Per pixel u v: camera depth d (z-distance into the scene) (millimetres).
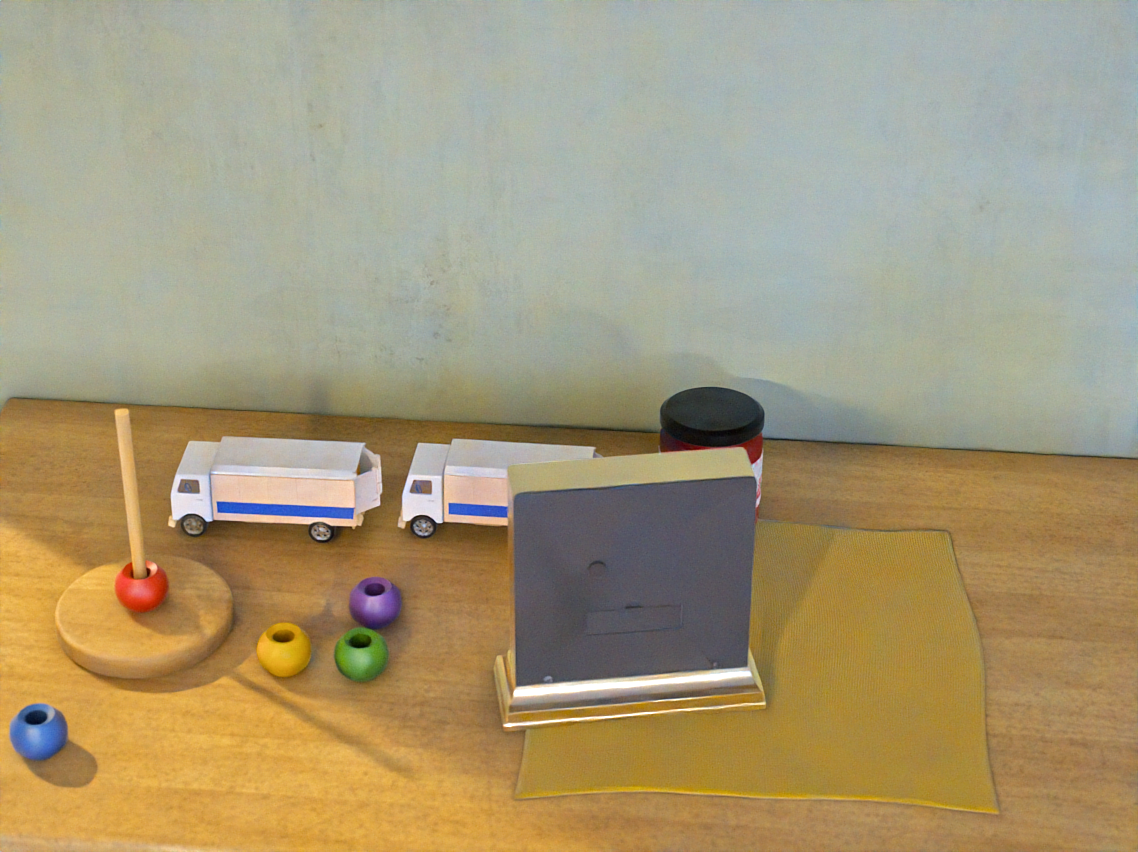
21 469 1462
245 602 1341
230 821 1177
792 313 1454
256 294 1482
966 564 1381
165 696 1265
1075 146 1374
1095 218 1399
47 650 1300
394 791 1198
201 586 1327
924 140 1381
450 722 1248
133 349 1514
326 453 1385
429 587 1355
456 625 1323
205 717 1250
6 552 1383
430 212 1438
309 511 1378
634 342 1476
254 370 1514
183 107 1414
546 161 1411
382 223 1445
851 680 1281
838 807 1191
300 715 1252
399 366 1502
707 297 1453
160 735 1236
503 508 1376
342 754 1224
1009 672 1290
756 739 1235
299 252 1462
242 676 1281
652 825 1178
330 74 1392
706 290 1450
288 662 1269
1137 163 1376
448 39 1373
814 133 1385
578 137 1400
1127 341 1443
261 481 1370
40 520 1413
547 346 1484
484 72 1382
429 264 1458
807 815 1185
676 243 1434
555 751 1225
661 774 1210
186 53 1394
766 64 1363
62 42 1397
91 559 1377
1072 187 1389
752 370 1480
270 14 1375
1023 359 1457
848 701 1265
